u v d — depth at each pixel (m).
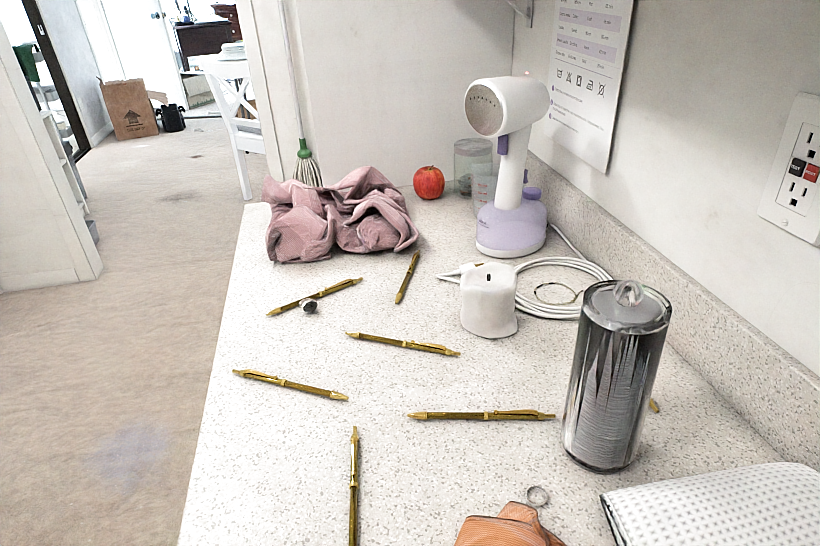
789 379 0.467
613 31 0.667
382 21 0.948
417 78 1.012
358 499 0.470
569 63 0.790
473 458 0.503
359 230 0.824
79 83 4.596
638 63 0.641
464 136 1.091
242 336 0.686
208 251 2.861
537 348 0.639
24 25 5.547
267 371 0.625
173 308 2.393
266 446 0.527
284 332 0.689
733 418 0.531
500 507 0.457
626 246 0.696
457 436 0.527
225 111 3.136
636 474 0.480
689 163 0.577
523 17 0.952
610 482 0.474
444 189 1.089
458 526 0.444
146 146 4.643
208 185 3.735
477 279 0.655
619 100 0.692
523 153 0.774
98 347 2.168
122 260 2.817
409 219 0.884
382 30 0.956
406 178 1.113
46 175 2.345
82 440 1.738
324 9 0.920
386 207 0.843
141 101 4.765
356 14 0.934
